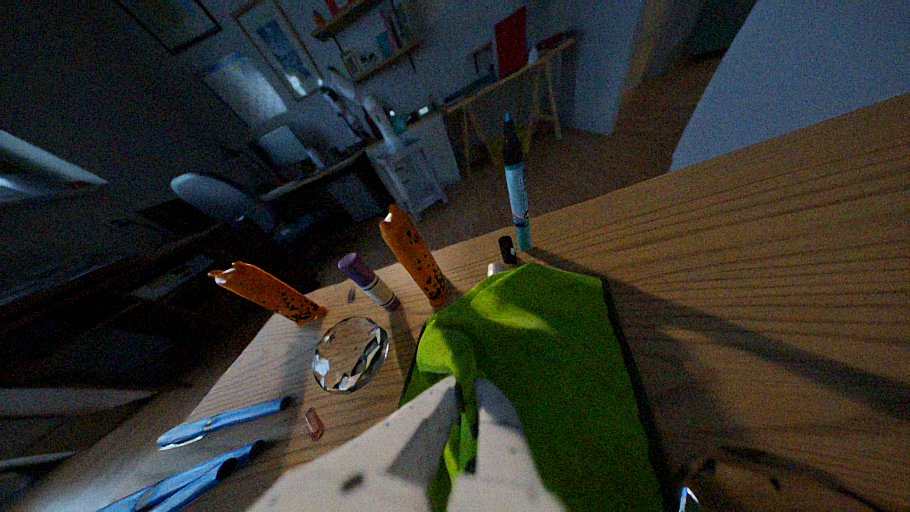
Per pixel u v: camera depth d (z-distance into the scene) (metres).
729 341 0.121
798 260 0.139
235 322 1.887
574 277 0.164
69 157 1.651
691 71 2.010
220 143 2.424
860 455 0.096
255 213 1.489
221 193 1.372
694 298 0.138
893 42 0.667
